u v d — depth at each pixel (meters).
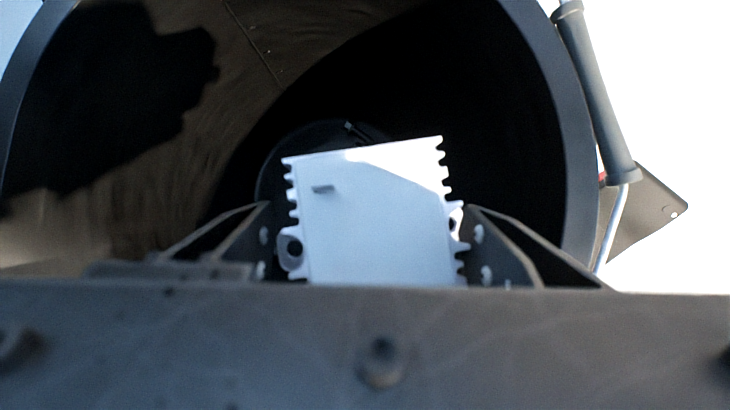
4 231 0.174
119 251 0.224
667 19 0.410
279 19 0.242
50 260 0.192
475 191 0.250
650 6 0.412
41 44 0.170
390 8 0.213
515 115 0.185
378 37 0.247
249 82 0.300
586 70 0.153
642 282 0.402
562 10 0.154
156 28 0.208
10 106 0.170
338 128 0.413
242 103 0.318
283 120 0.390
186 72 0.247
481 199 0.239
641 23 0.412
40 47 0.170
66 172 0.198
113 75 0.206
